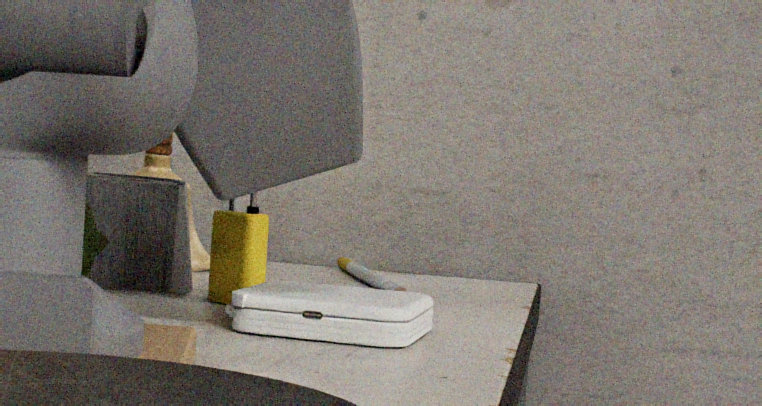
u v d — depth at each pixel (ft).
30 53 1.144
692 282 2.869
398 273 2.822
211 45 1.520
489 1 2.927
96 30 1.130
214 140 1.560
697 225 2.864
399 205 2.971
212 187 1.602
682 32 2.860
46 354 0.990
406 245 2.971
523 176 2.925
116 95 1.144
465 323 1.993
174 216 2.121
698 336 2.869
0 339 1.079
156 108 1.182
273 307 1.686
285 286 1.839
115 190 2.092
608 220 2.896
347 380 1.398
